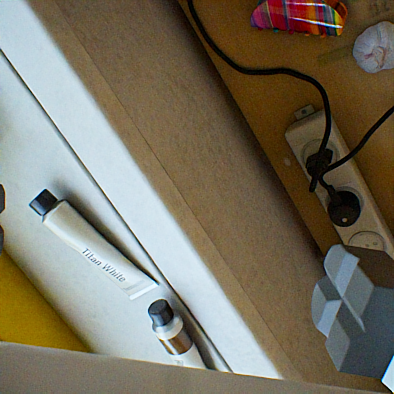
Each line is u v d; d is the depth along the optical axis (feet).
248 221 1.542
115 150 0.887
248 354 1.063
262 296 1.427
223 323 1.038
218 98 1.718
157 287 1.061
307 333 1.617
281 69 1.572
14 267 1.242
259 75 1.629
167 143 1.277
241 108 1.725
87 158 0.928
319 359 1.623
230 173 1.562
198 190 1.329
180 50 1.585
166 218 0.932
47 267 1.193
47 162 0.980
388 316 0.208
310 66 1.543
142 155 0.908
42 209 0.957
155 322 1.015
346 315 0.228
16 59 0.862
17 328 1.185
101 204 0.985
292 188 1.825
